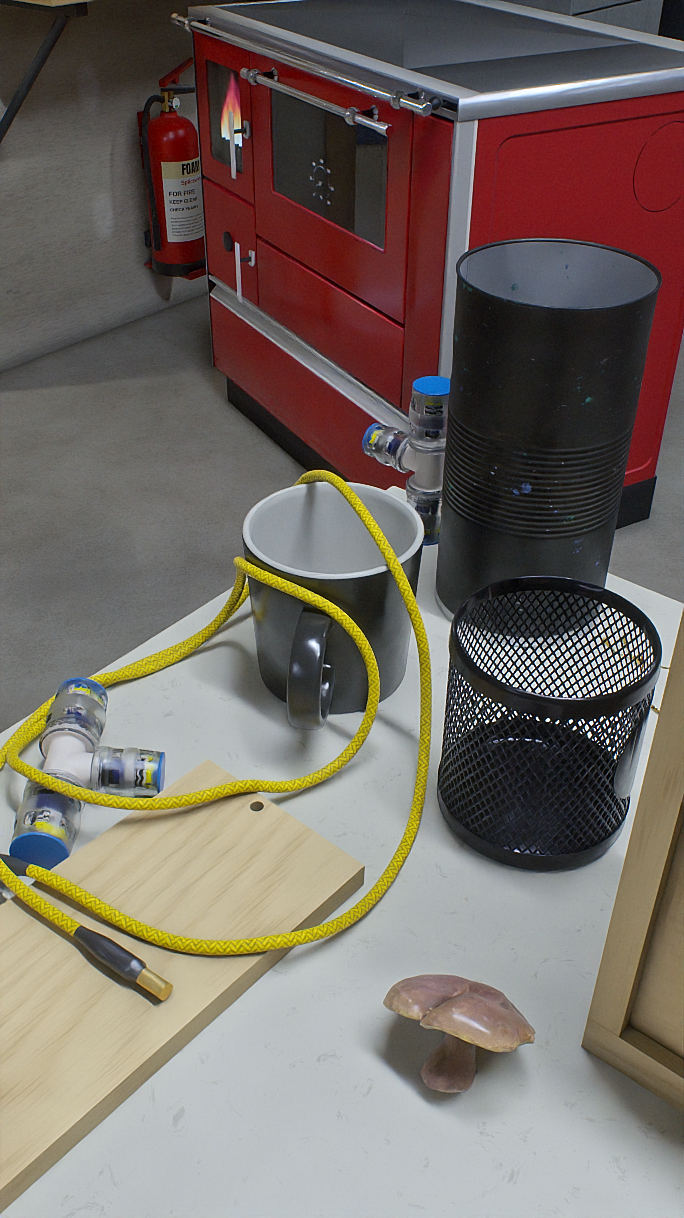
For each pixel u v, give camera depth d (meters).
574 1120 0.408
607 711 0.447
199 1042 0.432
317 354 2.150
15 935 0.457
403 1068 0.424
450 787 0.543
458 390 0.577
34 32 2.546
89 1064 0.411
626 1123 0.407
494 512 0.591
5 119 2.442
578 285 0.606
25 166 2.660
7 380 2.790
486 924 0.478
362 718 0.584
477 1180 0.390
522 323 0.527
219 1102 0.413
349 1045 0.432
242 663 0.621
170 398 2.713
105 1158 0.395
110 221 2.918
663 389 2.099
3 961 0.447
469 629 0.513
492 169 1.644
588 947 0.469
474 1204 0.383
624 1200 0.385
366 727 0.543
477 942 0.471
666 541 2.207
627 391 0.557
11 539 2.197
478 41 1.919
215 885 0.479
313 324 2.129
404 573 0.532
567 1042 0.433
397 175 1.740
